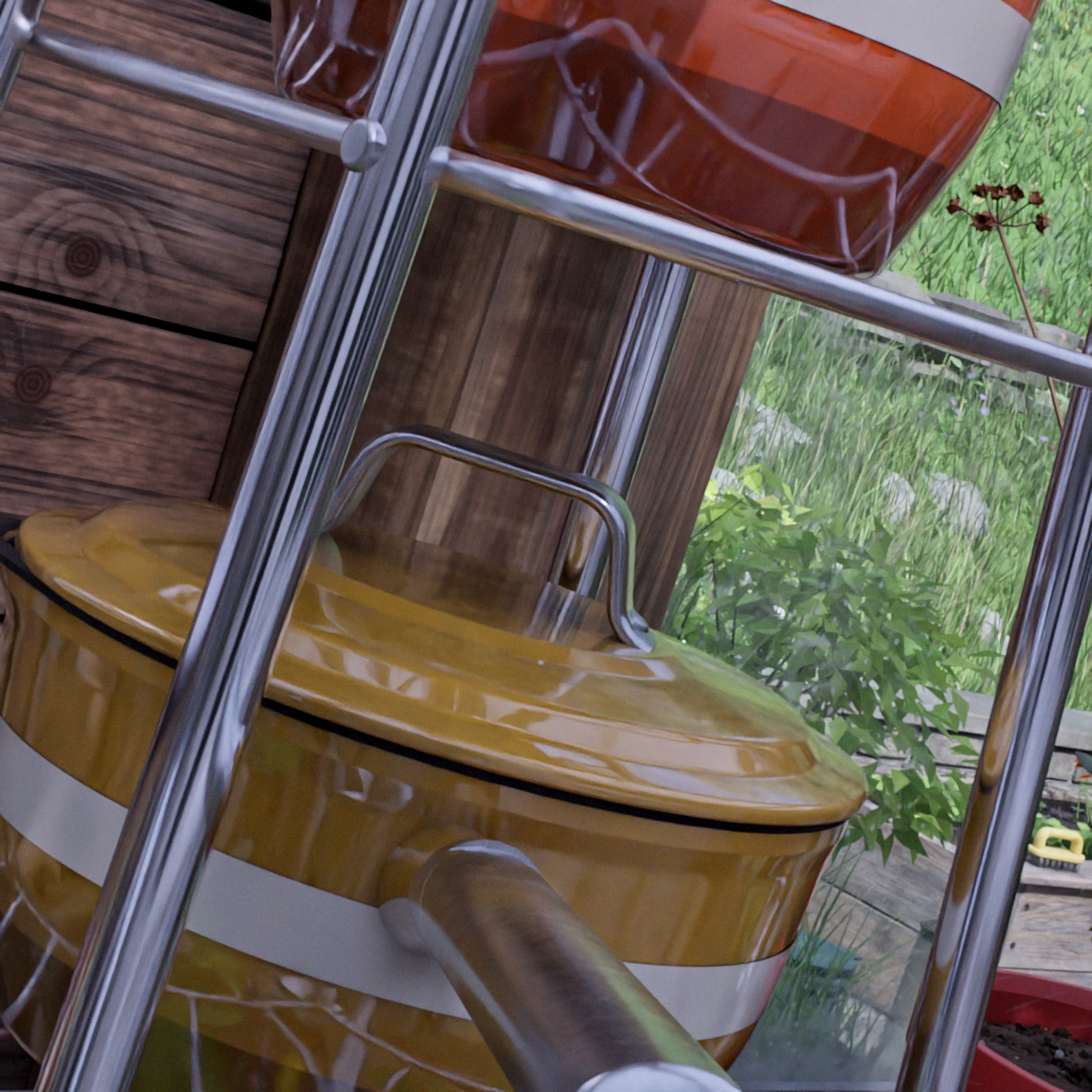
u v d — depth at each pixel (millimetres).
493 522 878
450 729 447
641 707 481
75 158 880
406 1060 460
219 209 922
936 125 478
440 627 484
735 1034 504
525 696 462
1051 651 539
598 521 650
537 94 455
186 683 405
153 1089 474
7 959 497
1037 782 545
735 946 486
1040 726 542
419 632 478
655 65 449
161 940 406
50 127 870
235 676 403
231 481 940
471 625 487
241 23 905
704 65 450
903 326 455
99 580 479
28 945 487
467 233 863
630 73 450
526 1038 302
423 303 874
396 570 518
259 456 404
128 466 929
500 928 352
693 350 934
